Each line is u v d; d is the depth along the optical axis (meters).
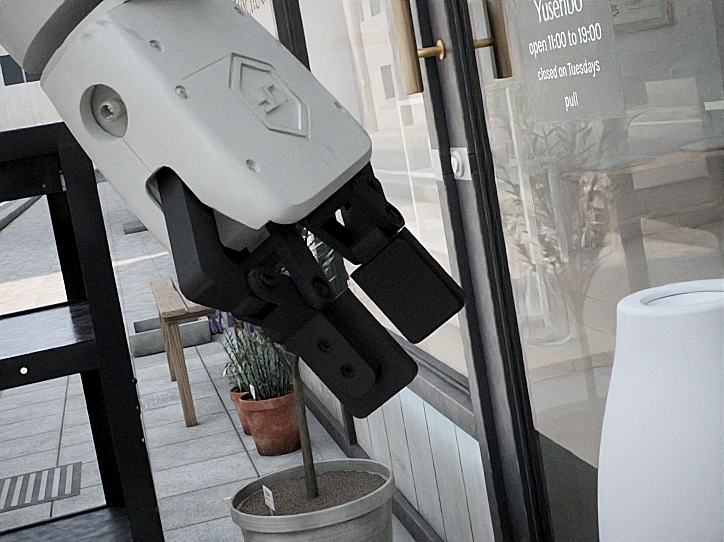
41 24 0.430
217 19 0.460
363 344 0.433
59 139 2.087
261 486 2.448
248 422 3.729
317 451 3.676
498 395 1.975
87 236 2.110
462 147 1.907
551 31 1.510
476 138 1.879
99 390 2.794
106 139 0.430
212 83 0.429
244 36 0.467
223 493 3.418
